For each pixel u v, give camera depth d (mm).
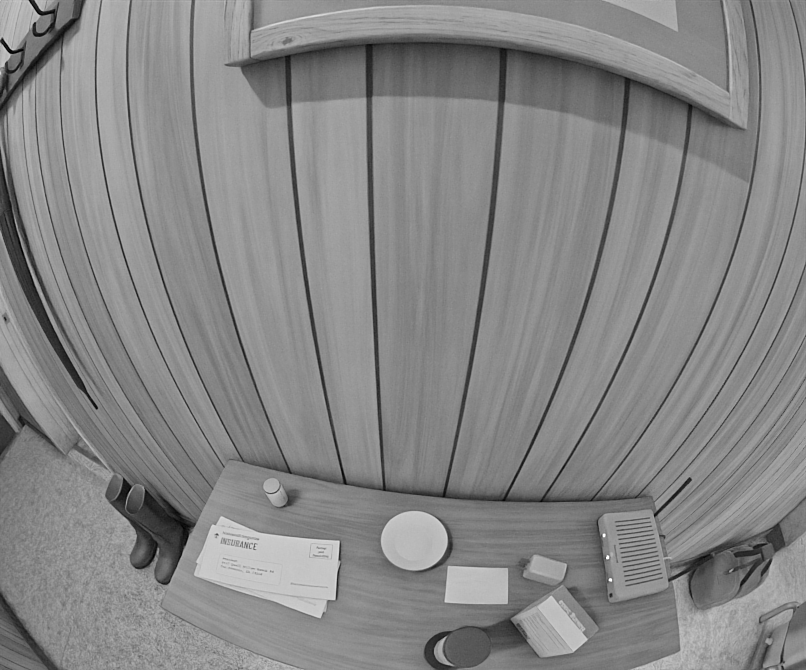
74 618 563
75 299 437
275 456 590
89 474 1210
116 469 992
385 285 346
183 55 205
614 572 385
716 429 402
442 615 391
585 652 304
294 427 520
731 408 370
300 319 388
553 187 260
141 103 235
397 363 407
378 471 560
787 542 607
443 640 270
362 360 412
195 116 250
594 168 241
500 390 410
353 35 183
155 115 246
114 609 703
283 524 511
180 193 305
